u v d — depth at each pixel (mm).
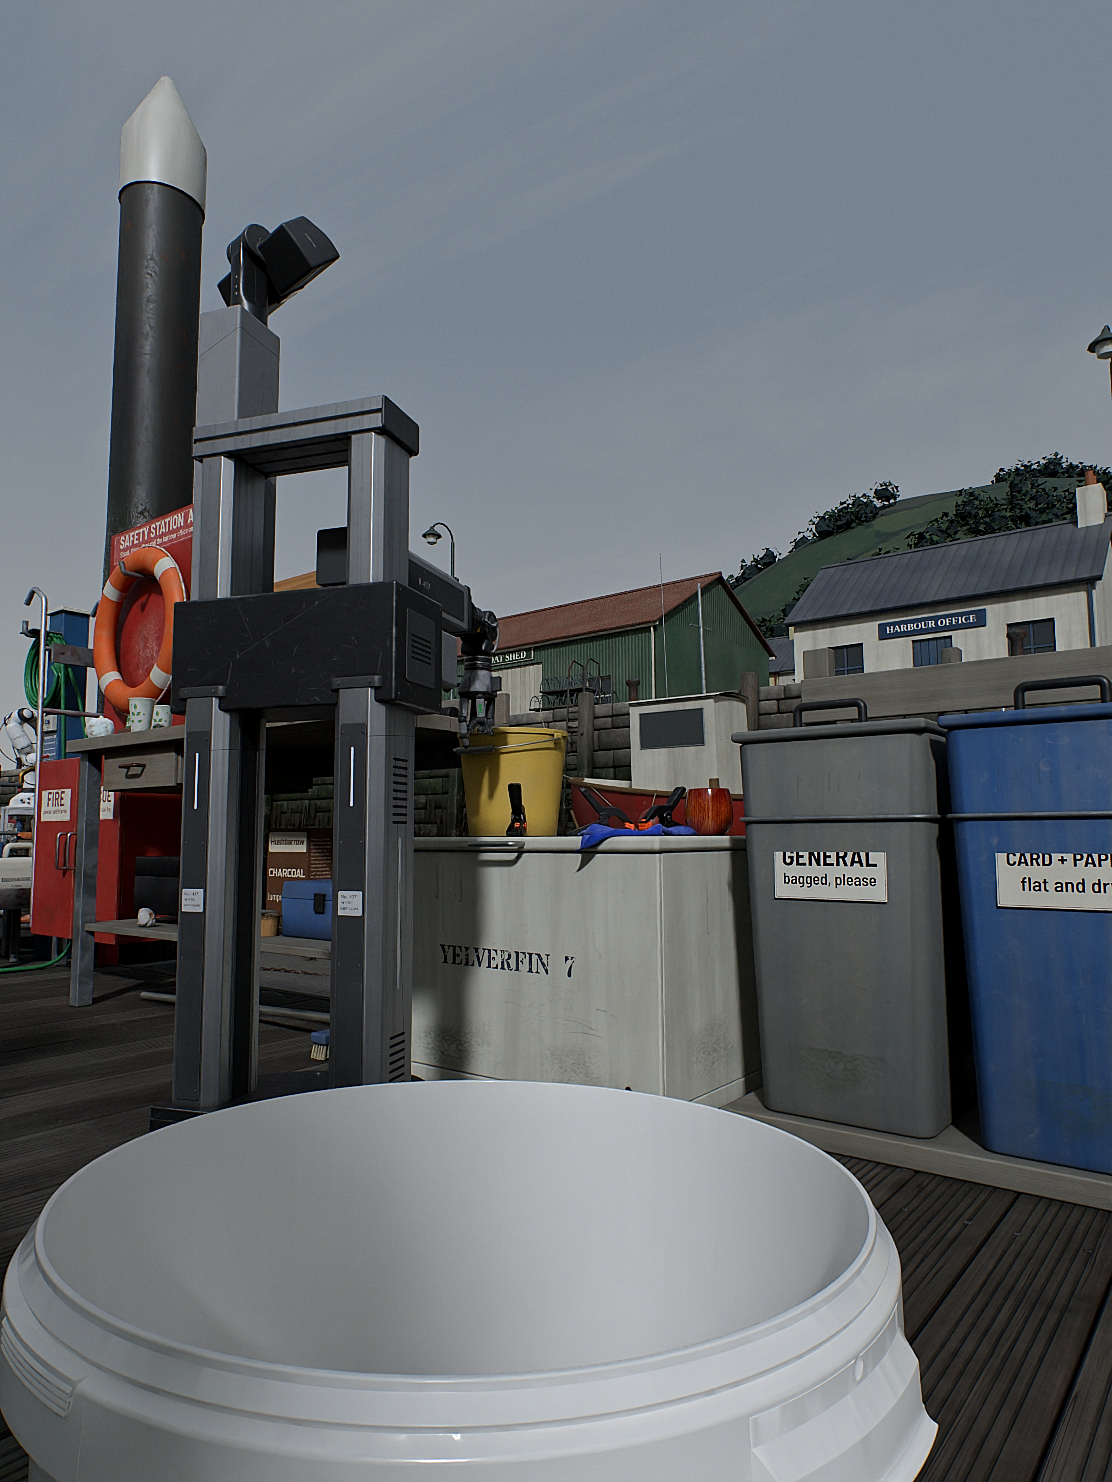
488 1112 611
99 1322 292
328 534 1510
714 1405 273
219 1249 521
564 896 1814
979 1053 1456
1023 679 1816
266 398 1542
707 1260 543
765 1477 271
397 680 1272
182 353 4745
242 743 1383
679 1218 560
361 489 1316
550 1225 596
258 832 1413
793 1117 1625
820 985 1612
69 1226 410
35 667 4293
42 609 3874
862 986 1568
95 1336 290
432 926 2028
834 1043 1593
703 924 1807
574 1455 254
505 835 2143
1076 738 1387
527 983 1855
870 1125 1550
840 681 2042
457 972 1973
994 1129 1434
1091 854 1369
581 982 1774
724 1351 284
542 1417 258
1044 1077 1395
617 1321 572
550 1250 593
